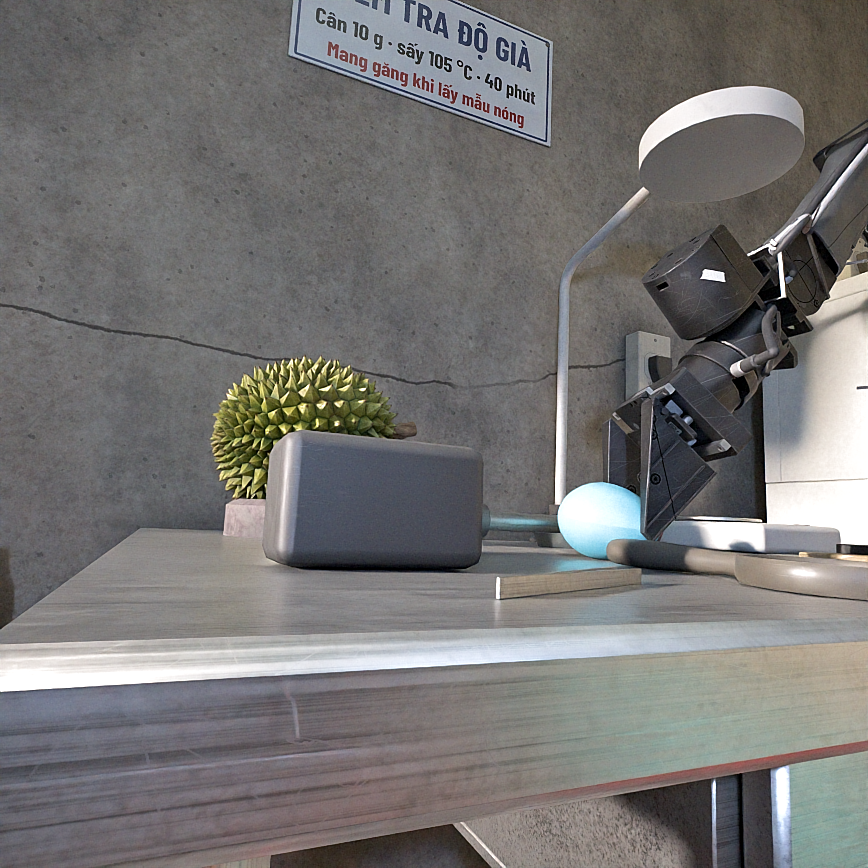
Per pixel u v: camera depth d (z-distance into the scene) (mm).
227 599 163
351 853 760
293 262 815
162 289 743
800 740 166
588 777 137
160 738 103
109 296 718
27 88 707
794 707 166
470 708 127
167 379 734
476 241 940
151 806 101
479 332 923
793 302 487
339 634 123
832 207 531
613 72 1104
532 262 980
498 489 906
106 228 725
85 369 699
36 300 686
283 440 269
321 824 112
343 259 845
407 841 791
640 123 1118
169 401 732
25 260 686
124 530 696
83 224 715
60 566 667
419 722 122
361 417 598
